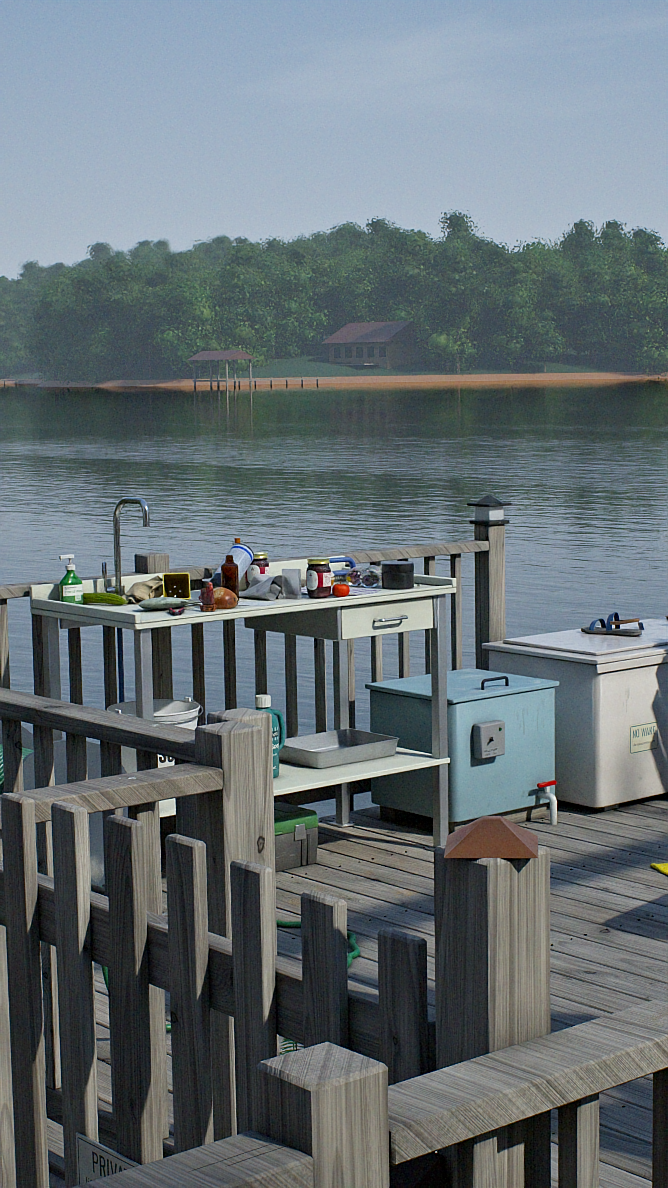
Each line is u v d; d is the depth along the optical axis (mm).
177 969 2412
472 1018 2002
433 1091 1873
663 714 7459
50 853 4137
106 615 6014
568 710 7334
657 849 6767
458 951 2009
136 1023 2493
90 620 6085
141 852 2472
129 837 2468
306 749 6911
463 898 1997
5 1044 3198
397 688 7127
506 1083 1890
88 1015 2596
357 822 7248
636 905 6078
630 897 6177
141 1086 2501
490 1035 1986
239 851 3439
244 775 3433
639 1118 4360
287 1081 1746
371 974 5435
